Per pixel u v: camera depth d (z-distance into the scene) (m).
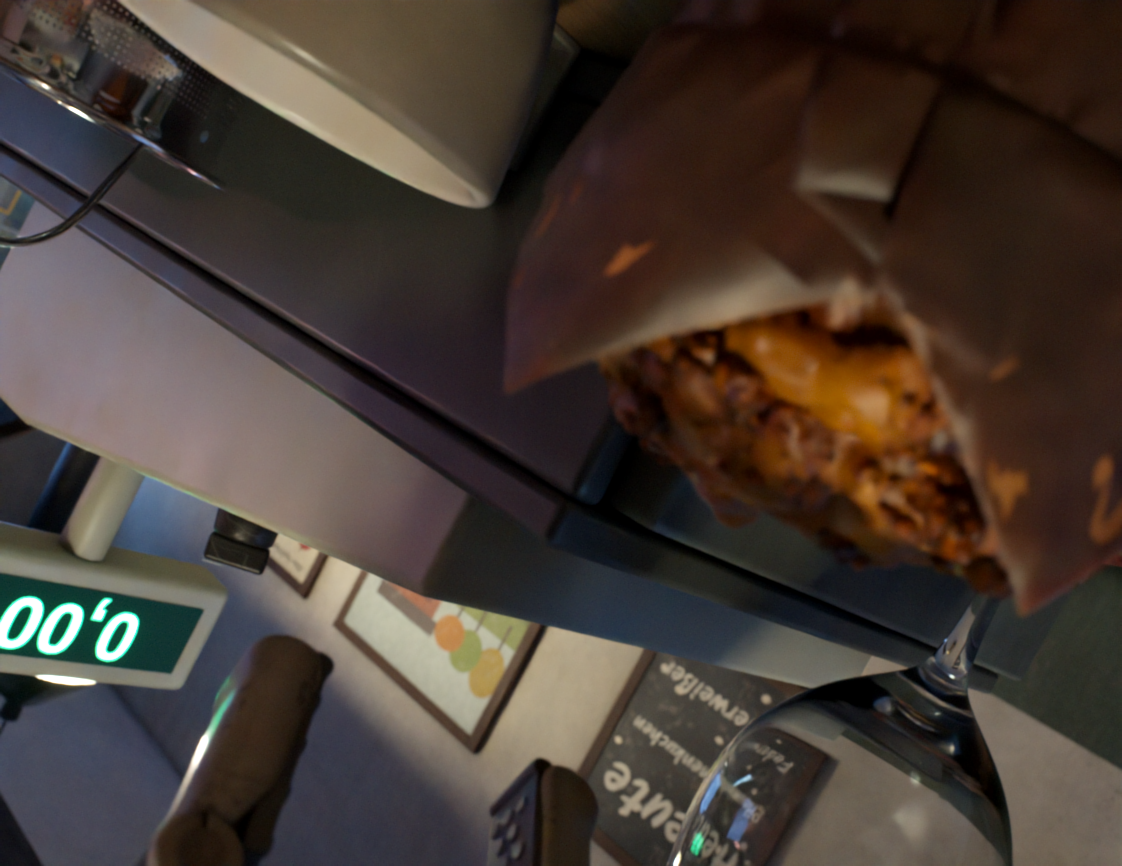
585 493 0.239
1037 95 0.093
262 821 0.143
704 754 2.539
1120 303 0.092
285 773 0.150
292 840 3.252
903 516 0.106
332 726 3.279
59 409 0.432
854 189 0.094
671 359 0.111
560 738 2.801
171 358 0.395
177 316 0.400
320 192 0.319
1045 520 0.092
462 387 0.264
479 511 0.295
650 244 0.102
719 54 0.107
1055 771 2.125
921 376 0.096
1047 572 0.093
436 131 0.156
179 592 0.572
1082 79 0.093
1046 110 0.093
